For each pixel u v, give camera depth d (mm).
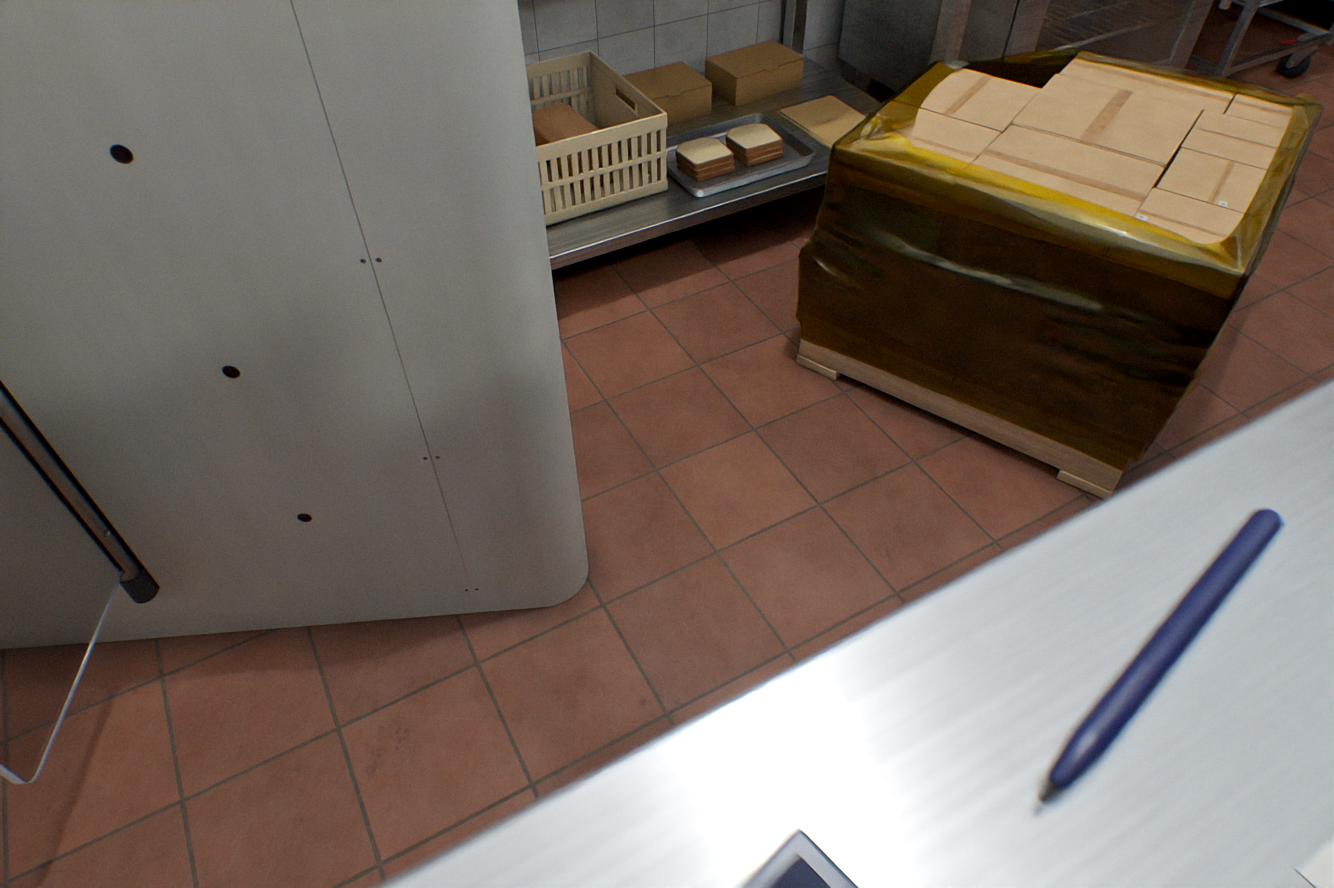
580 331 1747
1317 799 230
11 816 1092
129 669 1233
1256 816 227
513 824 227
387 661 1239
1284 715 247
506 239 842
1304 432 323
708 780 235
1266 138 1340
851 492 1450
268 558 1155
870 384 1592
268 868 1047
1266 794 231
